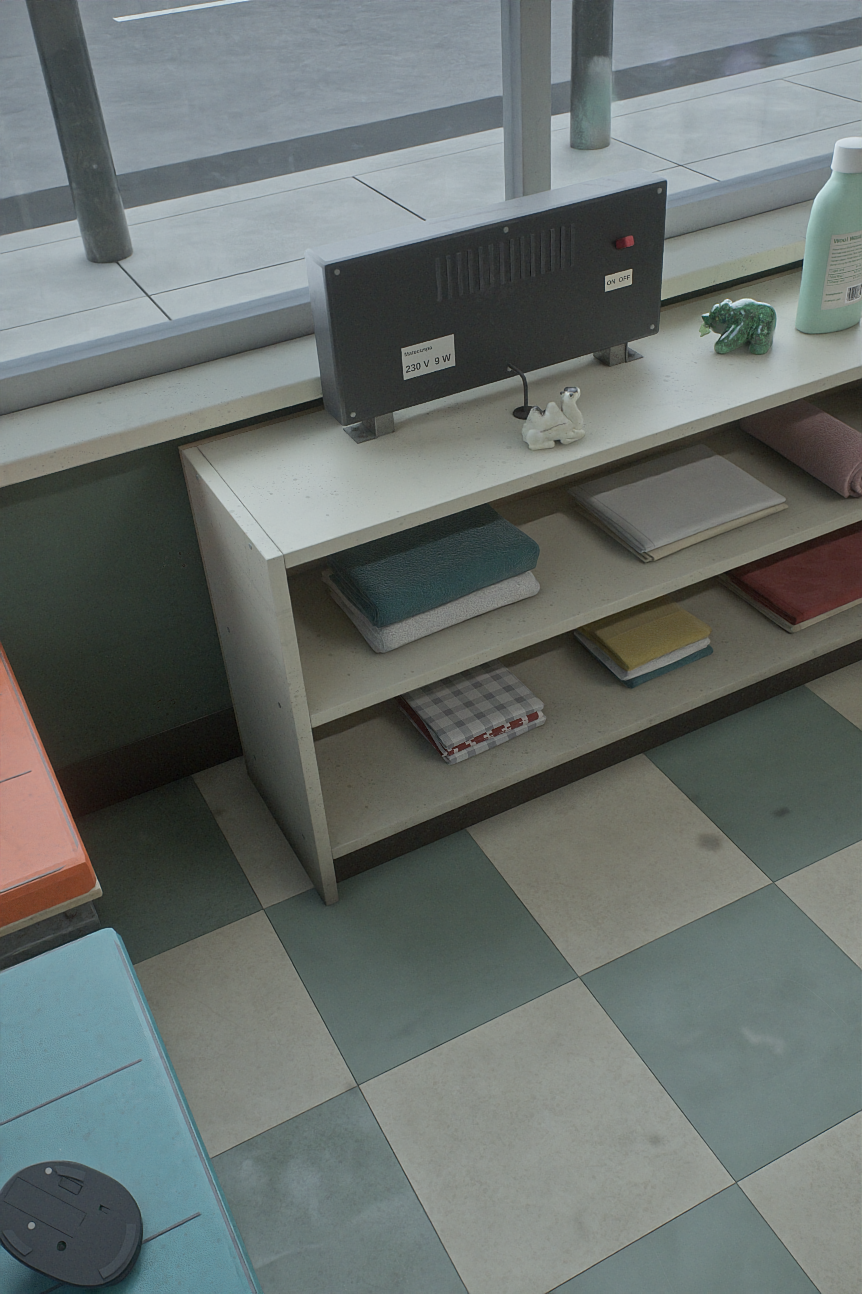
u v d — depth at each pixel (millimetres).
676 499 1739
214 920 1653
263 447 1514
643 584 1631
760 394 1539
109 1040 983
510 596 1592
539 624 1577
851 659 1980
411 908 1648
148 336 1540
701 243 1783
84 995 1018
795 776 1797
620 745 1821
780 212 1860
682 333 1695
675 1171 1339
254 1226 1321
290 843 1742
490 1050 1470
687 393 1554
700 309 1753
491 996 1529
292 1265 1286
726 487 1757
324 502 1402
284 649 1392
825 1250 1264
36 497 1530
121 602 1665
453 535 1586
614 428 1495
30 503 1530
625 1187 1328
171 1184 884
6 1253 853
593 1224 1299
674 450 1905
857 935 1568
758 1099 1399
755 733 1874
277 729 1560
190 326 1557
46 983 1031
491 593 1579
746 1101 1398
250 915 1656
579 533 1738
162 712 1795
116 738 1782
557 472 1441
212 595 1652
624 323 1588
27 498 1525
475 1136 1385
